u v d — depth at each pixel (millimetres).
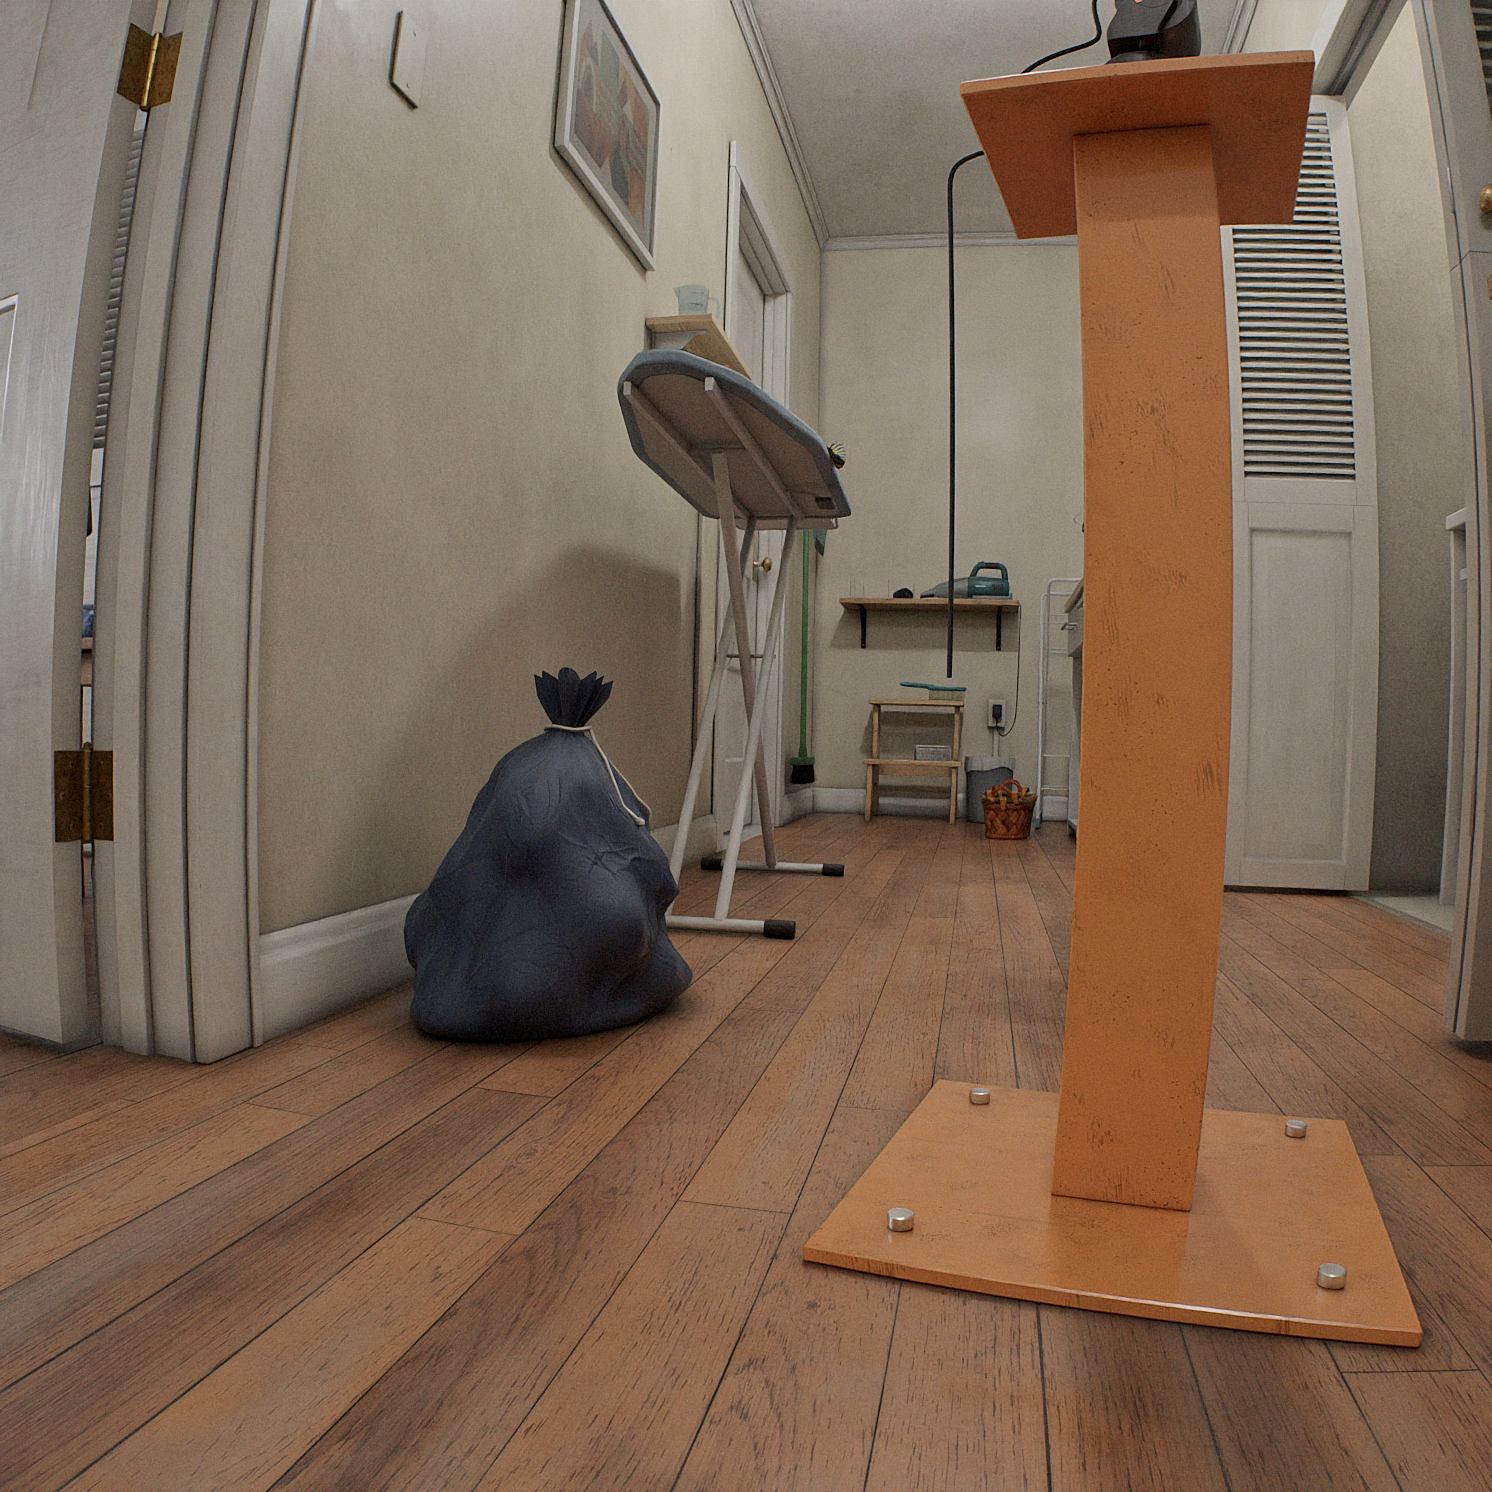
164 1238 617
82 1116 805
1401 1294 544
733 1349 545
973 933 1839
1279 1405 468
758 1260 651
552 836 1136
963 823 4333
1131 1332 553
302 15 971
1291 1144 797
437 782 1467
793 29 3036
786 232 3832
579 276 1866
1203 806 674
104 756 975
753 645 3887
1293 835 2347
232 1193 696
